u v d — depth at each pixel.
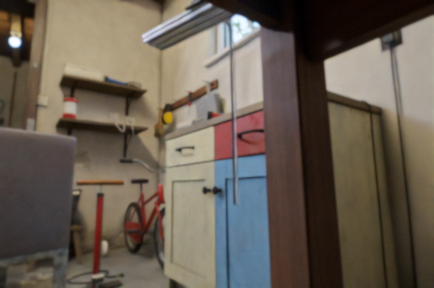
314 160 0.356
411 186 0.944
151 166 2.641
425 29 0.952
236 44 1.768
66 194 1.062
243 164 0.989
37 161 0.995
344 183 0.839
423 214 0.909
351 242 0.814
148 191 2.587
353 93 1.142
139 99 2.670
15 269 1.799
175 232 1.375
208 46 2.124
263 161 0.909
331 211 0.362
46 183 1.010
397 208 0.972
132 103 2.623
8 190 0.916
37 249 0.966
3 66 4.081
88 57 2.450
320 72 0.395
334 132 0.848
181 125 2.138
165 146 2.601
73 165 1.099
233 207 1.025
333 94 0.855
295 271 0.337
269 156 0.390
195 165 1.260
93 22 2.522
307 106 0.365
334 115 0.863
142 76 2.724
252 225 0.935
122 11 2.703
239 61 1.790
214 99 1.821
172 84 2.597
